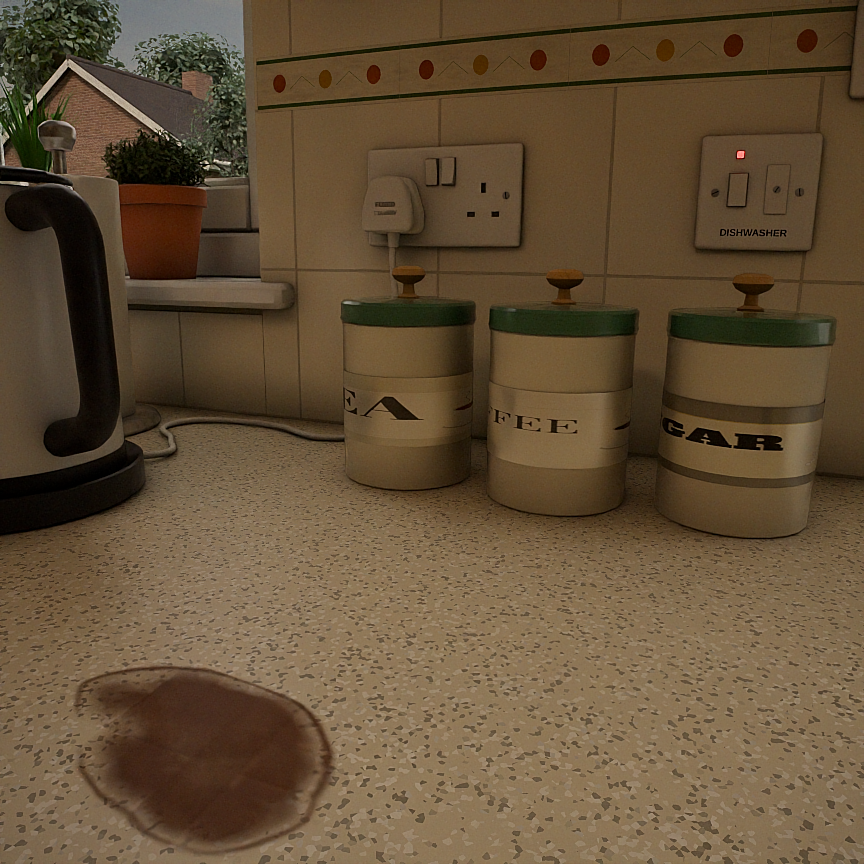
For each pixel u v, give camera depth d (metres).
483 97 0.608
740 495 0.435
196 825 0.211
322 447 0.642
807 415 0.426
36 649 0.305
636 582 0.379
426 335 0.500
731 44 0.531
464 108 0.616
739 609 0.350
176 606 0.346
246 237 0.871
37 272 0.436
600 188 0.589
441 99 0.622
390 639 0.320
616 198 0.586
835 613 0.346
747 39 0.526
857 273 0.533
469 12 0.597
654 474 0.573
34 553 0.404
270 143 0.692
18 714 0.261
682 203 0.568
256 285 0.704
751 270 0.560
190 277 0.822
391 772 0.236
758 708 0.271
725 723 0.262
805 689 0.283
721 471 0.436
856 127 0.513
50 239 0.443
